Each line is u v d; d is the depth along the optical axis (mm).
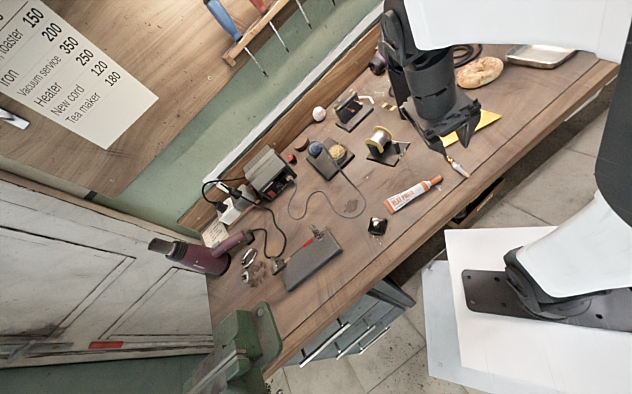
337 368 1148
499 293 350
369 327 677
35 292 707
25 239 606
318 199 619
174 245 575
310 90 758
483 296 358
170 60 544
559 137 972
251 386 389
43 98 482
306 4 628
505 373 313
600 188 99
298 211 639
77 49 464
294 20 637
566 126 978
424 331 1031
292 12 604
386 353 1067
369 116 676
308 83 746
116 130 572
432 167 482
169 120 615
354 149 640
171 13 499
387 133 531
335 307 446
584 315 295
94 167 596
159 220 796
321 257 503
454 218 991
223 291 643
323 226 563
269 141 795
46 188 579
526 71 474
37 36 431
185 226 835
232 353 379
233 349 382
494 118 453
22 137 501
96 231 687
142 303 939
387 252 444
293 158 730
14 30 415
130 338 1028
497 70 488
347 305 452
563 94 412
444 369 924
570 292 206
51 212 592
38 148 524
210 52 571
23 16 411
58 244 653
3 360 778
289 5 592
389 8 222
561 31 99
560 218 971
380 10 718
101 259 746
